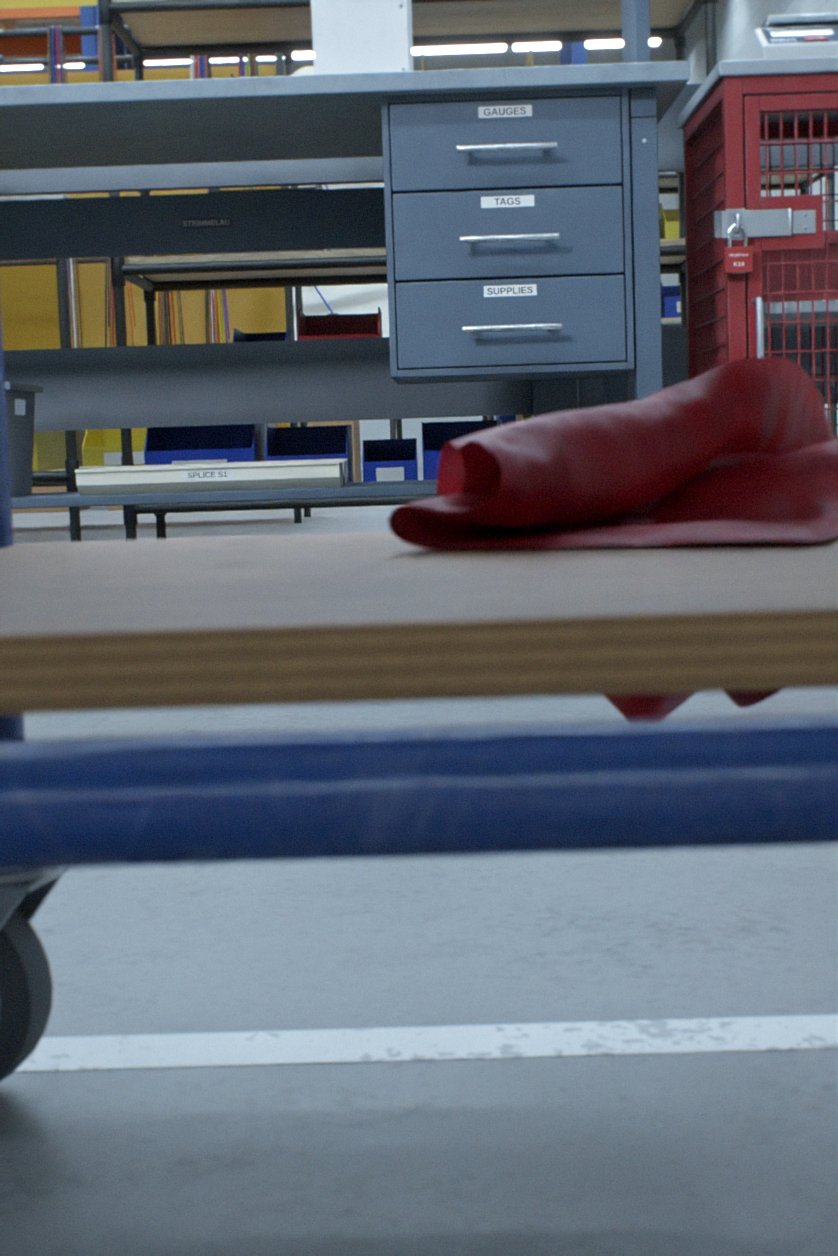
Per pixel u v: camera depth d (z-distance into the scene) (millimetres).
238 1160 784
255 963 1077
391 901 1210
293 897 1229
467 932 1128
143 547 758
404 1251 691
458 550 669
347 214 3868
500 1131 806
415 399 4198
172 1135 814
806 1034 918
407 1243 698
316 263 4756
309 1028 955
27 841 394
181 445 5203
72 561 682
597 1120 815
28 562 685
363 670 422
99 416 4210
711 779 390
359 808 391
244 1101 853
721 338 3425
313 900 1219
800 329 4171
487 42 5236
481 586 510
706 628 420
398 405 4199
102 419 4211
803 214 3210
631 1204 726
